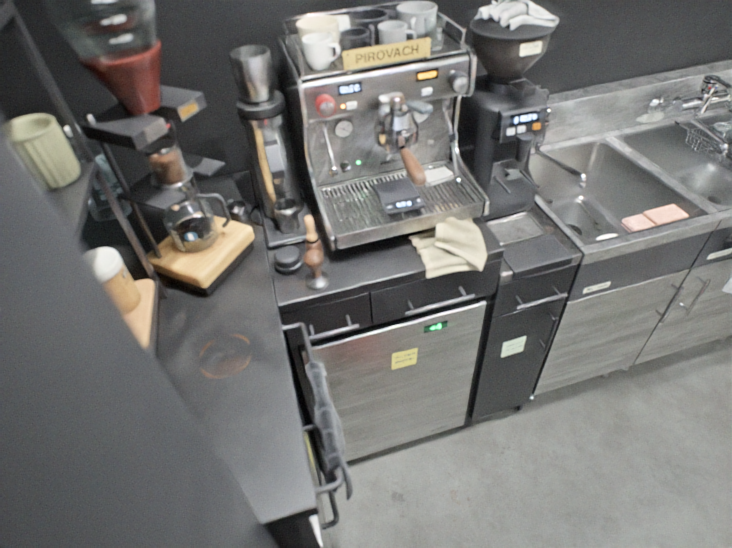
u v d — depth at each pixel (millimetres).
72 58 1120
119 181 909
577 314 1425
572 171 1414
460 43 1045
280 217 1135
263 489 747
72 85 1158
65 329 253
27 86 1132
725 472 1621
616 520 1533
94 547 229
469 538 1520
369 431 1554
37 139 698
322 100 944
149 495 309
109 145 1279
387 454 1735
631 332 1610
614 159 1594
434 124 1175
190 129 1312
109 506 253
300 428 819
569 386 1894
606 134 1651
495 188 1282
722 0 1517
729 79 1661
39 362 221
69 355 250
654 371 1921
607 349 1646
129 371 326
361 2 1217
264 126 1033
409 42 964
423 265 1096
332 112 963
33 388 211
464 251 1109
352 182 1212
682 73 1627
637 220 1329
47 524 198
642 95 1598
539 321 1390
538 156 1591
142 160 1332
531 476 1649
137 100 816
